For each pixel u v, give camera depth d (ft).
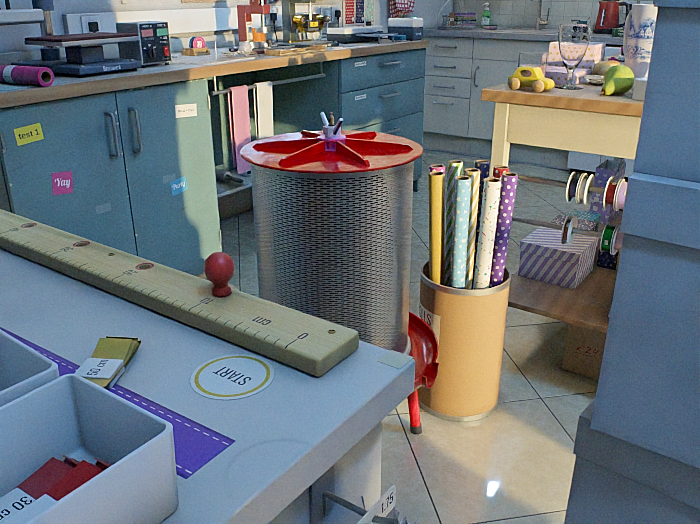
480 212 5.949
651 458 2.355
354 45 10.671
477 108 15.269
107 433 1.144
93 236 7.067
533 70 5.593
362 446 1.491
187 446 1.235
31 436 1.116
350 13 13.177
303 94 10.626
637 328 2.198
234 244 10.416
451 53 15.198
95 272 1.884
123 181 7.230
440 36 15.229
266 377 1.457
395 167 4.187
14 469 1.098
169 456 1.024
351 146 4.499
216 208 8.516
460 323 5.693
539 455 5.634
